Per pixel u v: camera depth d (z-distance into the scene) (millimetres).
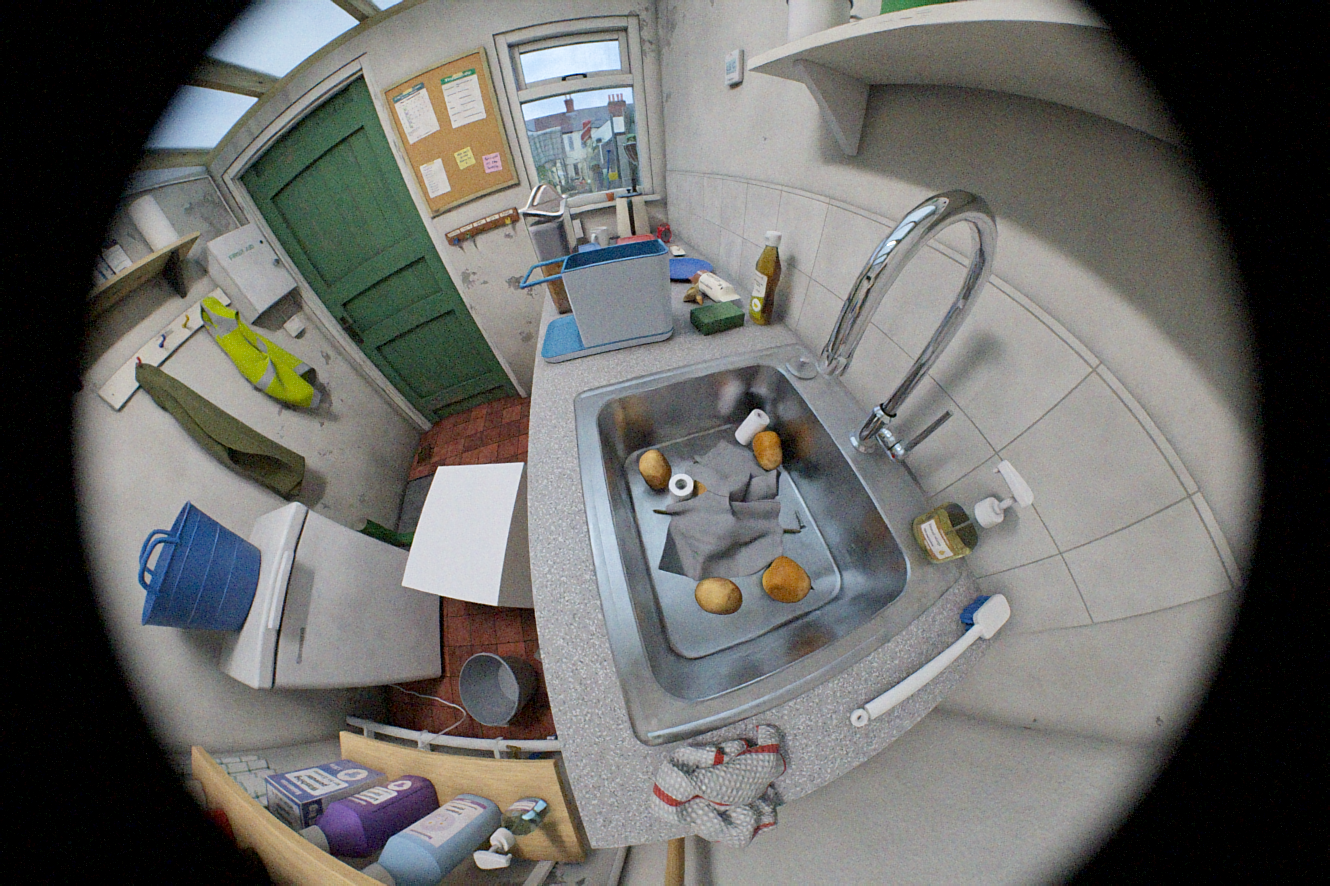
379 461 1201
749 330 577
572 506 355
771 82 279
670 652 348
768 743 157
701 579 426
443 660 815
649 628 302
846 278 373
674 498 480
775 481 490
